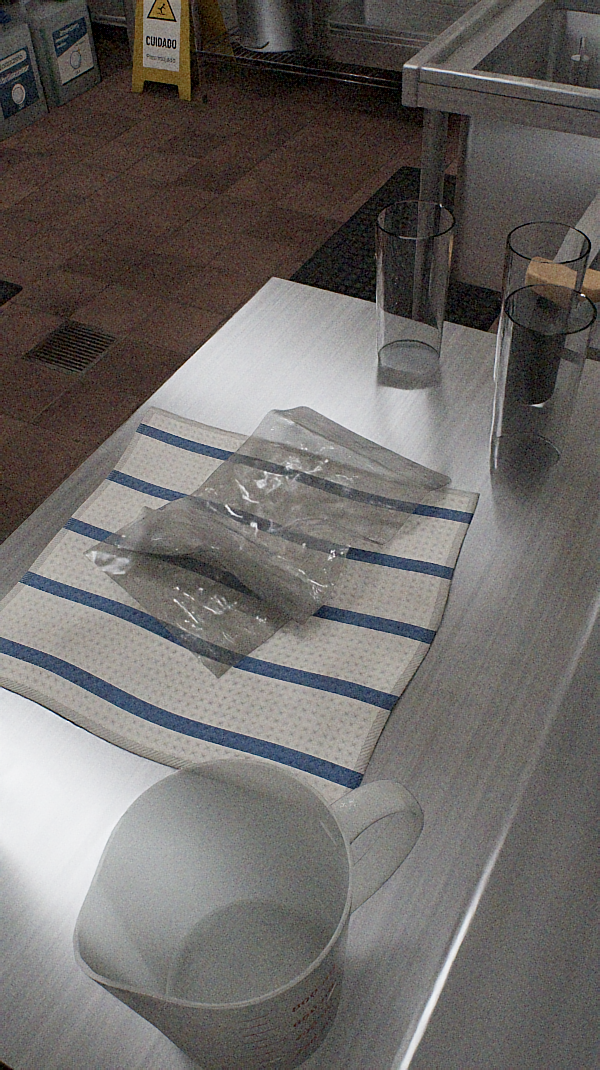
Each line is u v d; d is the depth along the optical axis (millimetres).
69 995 490
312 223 2869
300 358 876
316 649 641
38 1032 477
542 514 722
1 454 2174
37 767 587
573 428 790
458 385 837
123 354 2430
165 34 3507
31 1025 480
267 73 3755
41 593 686
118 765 586
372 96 3544
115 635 656
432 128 1386
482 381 840
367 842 543
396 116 3405
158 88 3695
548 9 1601
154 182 3113
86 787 576
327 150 3227
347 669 627
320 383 848
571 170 1361
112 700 618
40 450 2178
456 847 539
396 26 3357
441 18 3265
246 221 2896
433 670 625
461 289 2566
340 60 3255
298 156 3203
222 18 3621
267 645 645
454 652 635
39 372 2392
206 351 890
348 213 2904
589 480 746
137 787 574
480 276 1558
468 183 1457
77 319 2555
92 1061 467
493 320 2463
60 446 2184
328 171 3113
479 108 1313
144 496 753
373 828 549
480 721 596
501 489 743
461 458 770
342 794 564
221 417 820
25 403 2304
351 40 3173
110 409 2273
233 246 2792
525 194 1422
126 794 571
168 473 771
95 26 4102
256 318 925
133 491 758
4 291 2663
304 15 3334
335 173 3101
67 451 2171
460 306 2508
